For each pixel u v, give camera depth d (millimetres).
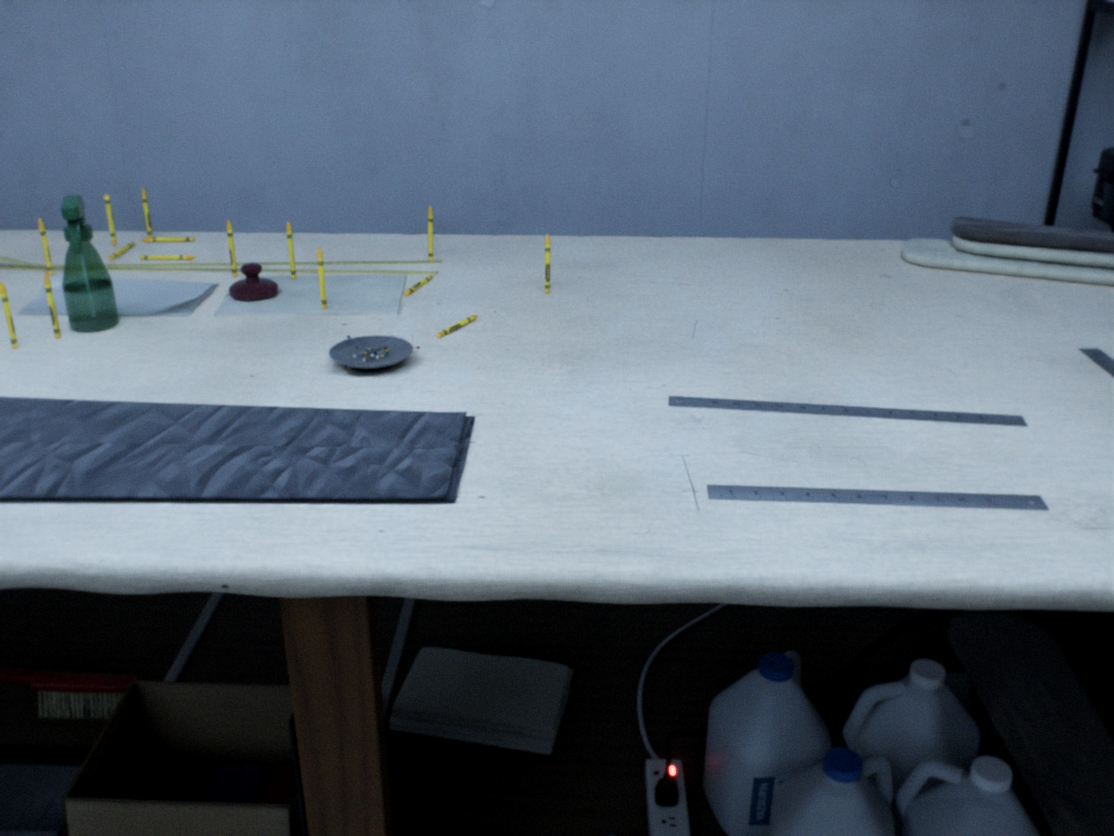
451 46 2144
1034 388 1312
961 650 1640
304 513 1030
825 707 1737
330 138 2228
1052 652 1635
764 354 1412
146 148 2249
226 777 1554
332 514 1029
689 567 948
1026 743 1453
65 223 2322
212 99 2202
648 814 1499
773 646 1883
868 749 1443
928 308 1582
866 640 1899
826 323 1522
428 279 1682
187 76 2185
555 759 1628
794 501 1052
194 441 1149
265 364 1374
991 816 1243
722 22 2108
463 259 1800
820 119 2179
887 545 981
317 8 2122
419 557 961
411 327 1500
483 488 1077
